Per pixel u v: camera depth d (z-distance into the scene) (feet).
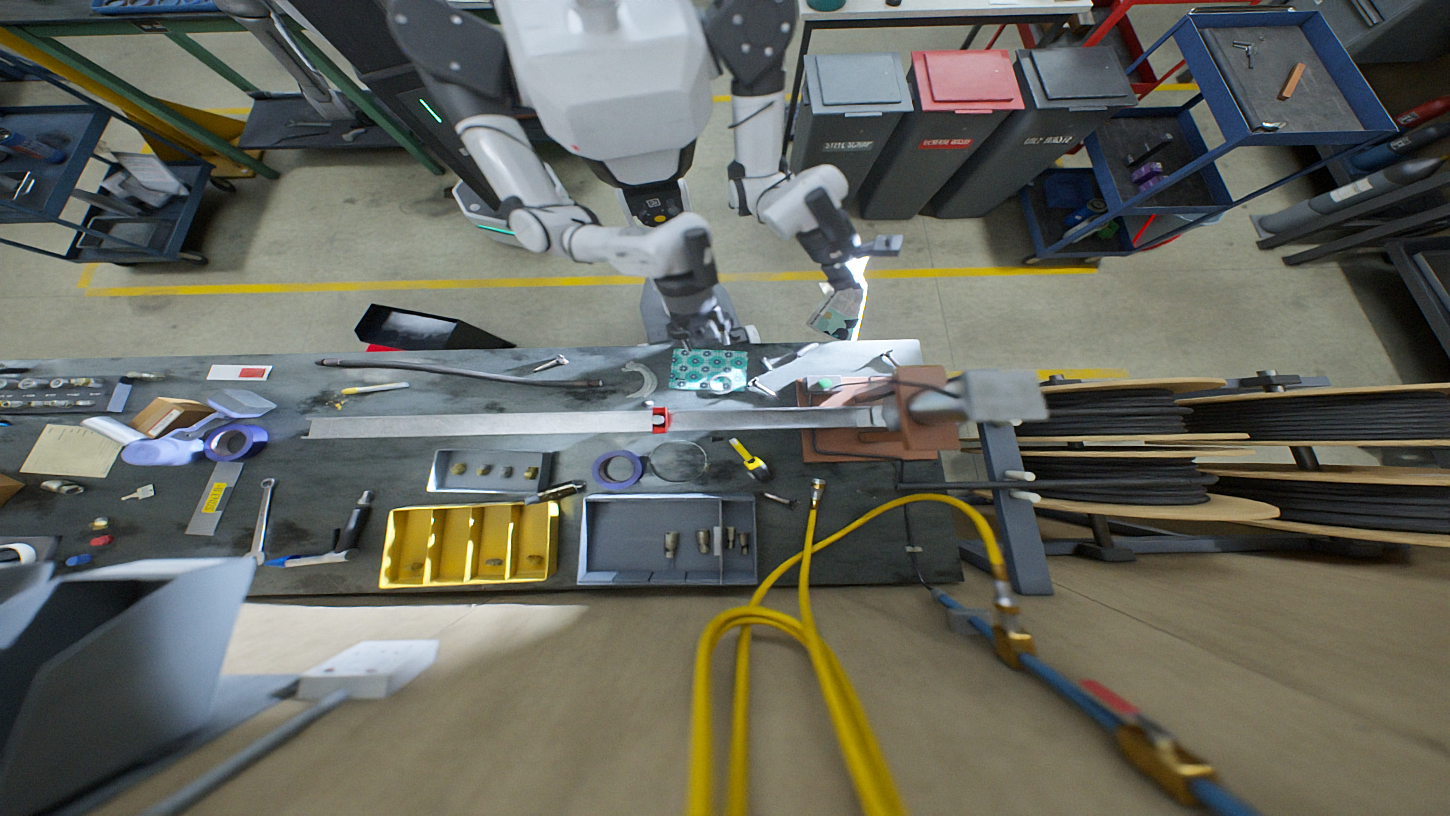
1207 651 1.619
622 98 1.575
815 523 2.453
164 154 6.689
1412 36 5.246
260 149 6.349
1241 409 2.943
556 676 1.540
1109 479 2.325
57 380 2.647
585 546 2.338
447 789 1.043
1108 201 4.718
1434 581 2.297
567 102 1.552
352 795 1.031
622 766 1.106
